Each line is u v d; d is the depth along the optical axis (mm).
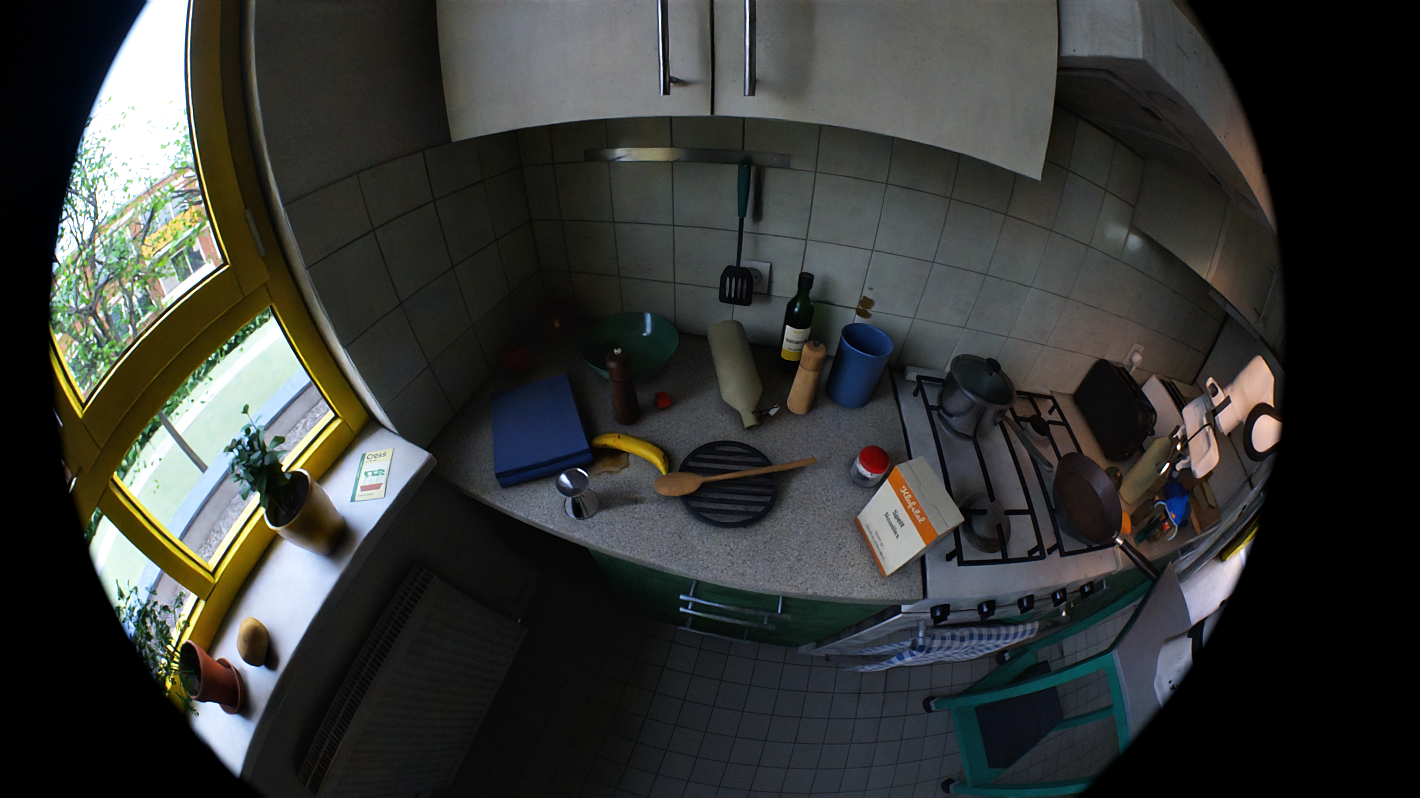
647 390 804
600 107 403
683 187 745
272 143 250
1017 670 464
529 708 740
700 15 305
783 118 354
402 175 499
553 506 567
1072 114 335
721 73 343
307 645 215
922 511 360
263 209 308
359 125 386
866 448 574
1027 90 217
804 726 673
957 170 532
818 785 462
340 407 514
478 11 340
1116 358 531
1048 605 352
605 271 933
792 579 451
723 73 342
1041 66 188
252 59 159
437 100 521
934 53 247
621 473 627
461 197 655
